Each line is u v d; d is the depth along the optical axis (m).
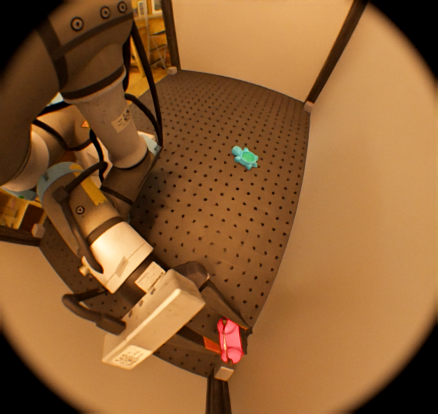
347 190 0.147
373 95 0.112
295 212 0.289
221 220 0.281
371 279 0.072
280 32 0.255
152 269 0.116
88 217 0.100
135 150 0.176
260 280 0.243
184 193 0.299
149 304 0.075
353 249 0.106
